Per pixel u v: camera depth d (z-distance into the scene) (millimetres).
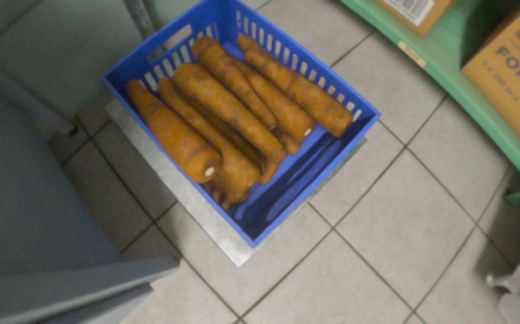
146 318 581
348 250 628
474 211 652
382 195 660
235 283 607
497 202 659
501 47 464
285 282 609
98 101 714
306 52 462
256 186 566
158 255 618
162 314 585
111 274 307
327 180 582
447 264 618
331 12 800
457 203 657
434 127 709
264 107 486
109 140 685
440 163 684
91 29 549
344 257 623
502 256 621
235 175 417
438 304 593
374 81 740
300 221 643
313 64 472
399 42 631
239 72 498
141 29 578
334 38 774
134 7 512
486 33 639
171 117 415
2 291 146
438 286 605
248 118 446
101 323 299
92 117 701
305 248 628
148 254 618
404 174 674
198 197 569
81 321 227
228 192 457
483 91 573
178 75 464
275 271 615
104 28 574
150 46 480
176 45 536
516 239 632
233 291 602
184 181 577
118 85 492
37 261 249
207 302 595
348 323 585
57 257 287
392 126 707
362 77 742
